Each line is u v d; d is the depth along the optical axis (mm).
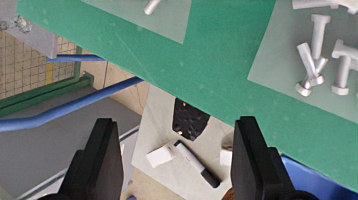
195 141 673
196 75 196
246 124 110
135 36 211
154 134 728
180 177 727
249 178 93
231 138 625
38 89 1670
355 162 161
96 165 92
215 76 190
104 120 113
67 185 94
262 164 90
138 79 1048
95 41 232
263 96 177
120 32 217
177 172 727
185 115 641
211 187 689
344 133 159
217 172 668
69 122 1632
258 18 165
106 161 99
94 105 1840
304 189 570
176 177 734
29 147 1385
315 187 558
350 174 164
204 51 188
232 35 176
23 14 269
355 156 160
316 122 166
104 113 1795
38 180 1235
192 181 712
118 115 1815
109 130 110
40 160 1335
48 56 1004
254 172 89
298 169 565
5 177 1197
